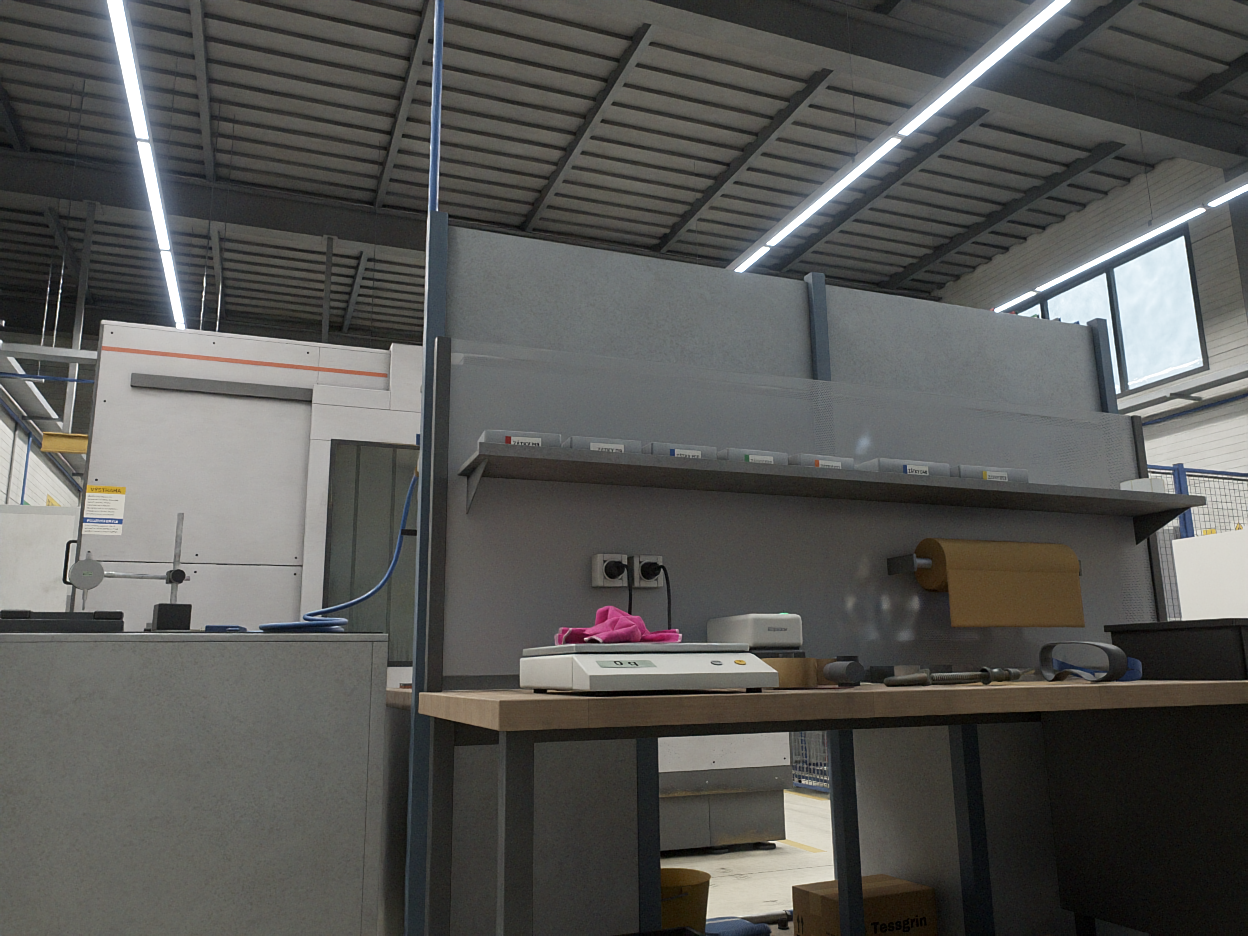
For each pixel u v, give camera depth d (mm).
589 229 9257
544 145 7808
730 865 4506
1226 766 1836
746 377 2217
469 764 1924
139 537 4056
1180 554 5080
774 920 2656
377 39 6445
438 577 1854
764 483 2043
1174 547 5118
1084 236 8954
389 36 6417
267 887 1745
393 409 4507
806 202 6217
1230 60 6859
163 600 4042
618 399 2083
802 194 8698
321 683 1849
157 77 6818
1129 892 2018
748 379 2218
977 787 2358
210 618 4094
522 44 6518
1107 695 1612
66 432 7237
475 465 1825
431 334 2031
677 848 4683
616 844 2001
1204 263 7775
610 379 2086
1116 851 2054
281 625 1906
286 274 10275
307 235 8279
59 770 1663
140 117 5078
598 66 6767
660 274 2296
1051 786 2231
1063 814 2193
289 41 6452
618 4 5469
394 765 2206
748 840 4827
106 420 4100
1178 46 6695
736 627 1857
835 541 2216
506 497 1945
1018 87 6573
